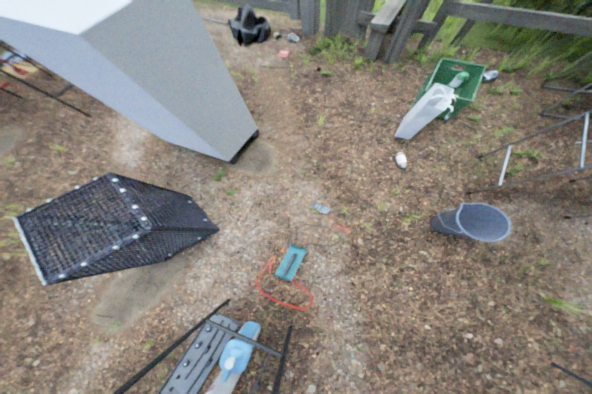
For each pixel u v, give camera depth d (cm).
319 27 183.2
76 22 45.7
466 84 143.6
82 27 44.8
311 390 87.5
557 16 120.3
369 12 152.2
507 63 152.4
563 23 122.3
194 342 95.7
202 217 111.5
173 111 74.0
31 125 153.3
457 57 160.3
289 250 94.3
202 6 207.7
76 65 61.8
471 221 103.1
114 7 47.5
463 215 105.7
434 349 91.3
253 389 87.4
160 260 104.1
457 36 161.9
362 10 153.1
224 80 87.1
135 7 50.0
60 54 58.1
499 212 87.8
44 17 47.0
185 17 60.9
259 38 177.7
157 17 54.9
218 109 93.2
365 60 166.5
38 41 54.9
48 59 65.3
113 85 67.2
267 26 174.7
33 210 70.5
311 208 115.2
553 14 119.5
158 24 56.0
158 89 65.3
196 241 110.6
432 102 120.3
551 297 94.4
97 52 48.9
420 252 107.4
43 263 65.1
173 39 61.2
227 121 103.3
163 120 87.0
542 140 130.6
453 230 92.6
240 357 74.0
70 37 46.7
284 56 171.7
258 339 95.4
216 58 77.8
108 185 73.5
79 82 77.2
